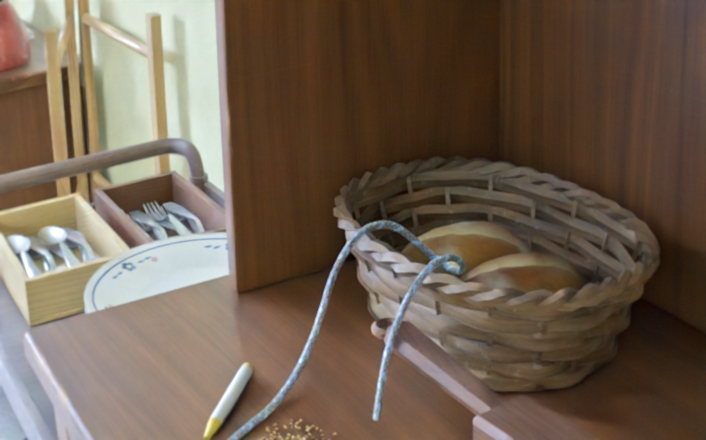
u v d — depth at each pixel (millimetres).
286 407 737
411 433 703
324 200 915
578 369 745
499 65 979
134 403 744
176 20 1720
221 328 843
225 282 918
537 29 923
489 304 700
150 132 1917
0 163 2114
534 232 894
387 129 931
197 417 727
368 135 923
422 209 925
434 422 714
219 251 1223
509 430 620
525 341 715
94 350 814
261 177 878
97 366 792
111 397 751
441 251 825
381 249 768
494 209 920
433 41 935
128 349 815
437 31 935
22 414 1072
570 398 732
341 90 898
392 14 907
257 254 893
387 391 752
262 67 855
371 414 725
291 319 854
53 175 1559
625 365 768
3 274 1370
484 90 977
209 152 1683
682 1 768
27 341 837
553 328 712
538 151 950
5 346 1219
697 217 793
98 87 2163
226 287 910
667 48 791
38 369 810
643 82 820
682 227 809
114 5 1992
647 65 813
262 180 879
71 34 2073
